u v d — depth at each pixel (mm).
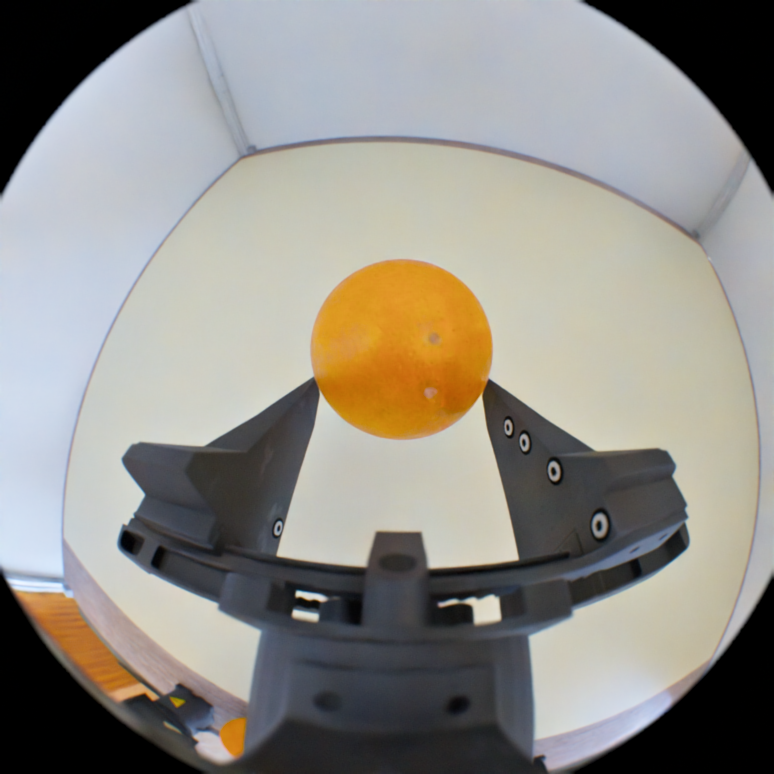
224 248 341
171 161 317
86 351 281
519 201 335
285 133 452
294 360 264
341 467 226
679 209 308
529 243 301
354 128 436
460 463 221
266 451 85
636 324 253
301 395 108
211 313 297
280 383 257
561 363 243
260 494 82
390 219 327
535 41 154
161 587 184
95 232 232
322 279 297
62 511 211
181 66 168
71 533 197
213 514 59
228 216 375
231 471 68
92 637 389
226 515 64
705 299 263
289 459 101
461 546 197
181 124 282
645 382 228
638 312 259
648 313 257
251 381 260
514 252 296
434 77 296
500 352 252
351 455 229
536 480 79
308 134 456
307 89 341
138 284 348
